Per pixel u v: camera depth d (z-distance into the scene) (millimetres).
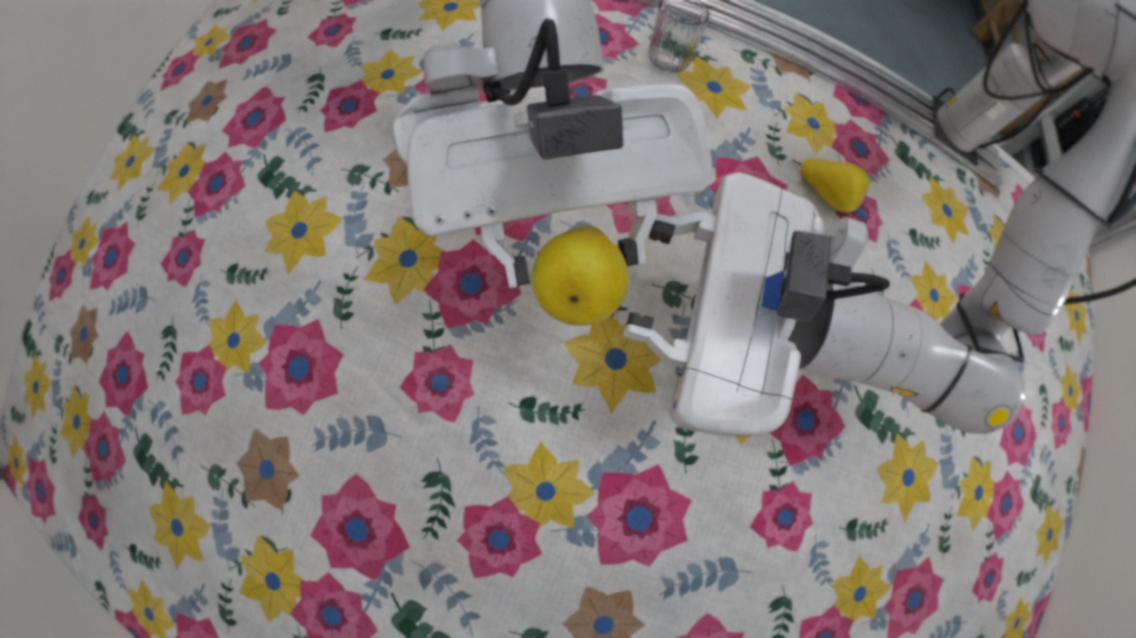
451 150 263
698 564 452
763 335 296
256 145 544
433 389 485
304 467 463
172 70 581
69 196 513
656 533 459
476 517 459
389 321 498
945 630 427
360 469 465
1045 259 199
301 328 494
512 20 226
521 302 506
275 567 438
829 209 542
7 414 448
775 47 580
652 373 494
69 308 491
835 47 583
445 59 218
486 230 289
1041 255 201
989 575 441
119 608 406
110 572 416
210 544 438
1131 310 422
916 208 550
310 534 448
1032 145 1291
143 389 472
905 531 459
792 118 570
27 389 460
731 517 463
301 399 478
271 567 437
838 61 577
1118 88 113
